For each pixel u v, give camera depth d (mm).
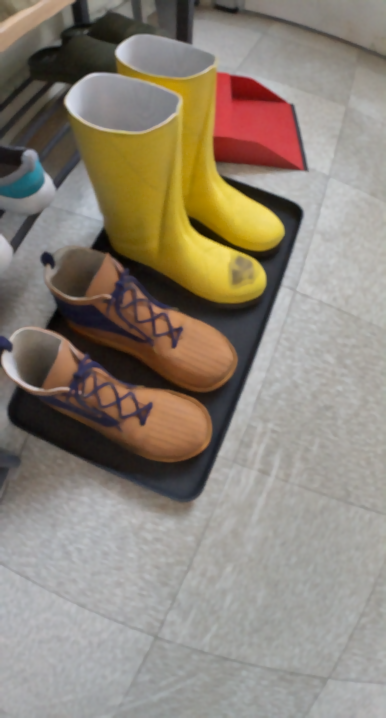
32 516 572
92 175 473
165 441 557
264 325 642
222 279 635
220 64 906
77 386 464
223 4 1001
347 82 912
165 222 549
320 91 885
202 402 629
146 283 687
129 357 647
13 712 450
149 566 556
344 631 519
